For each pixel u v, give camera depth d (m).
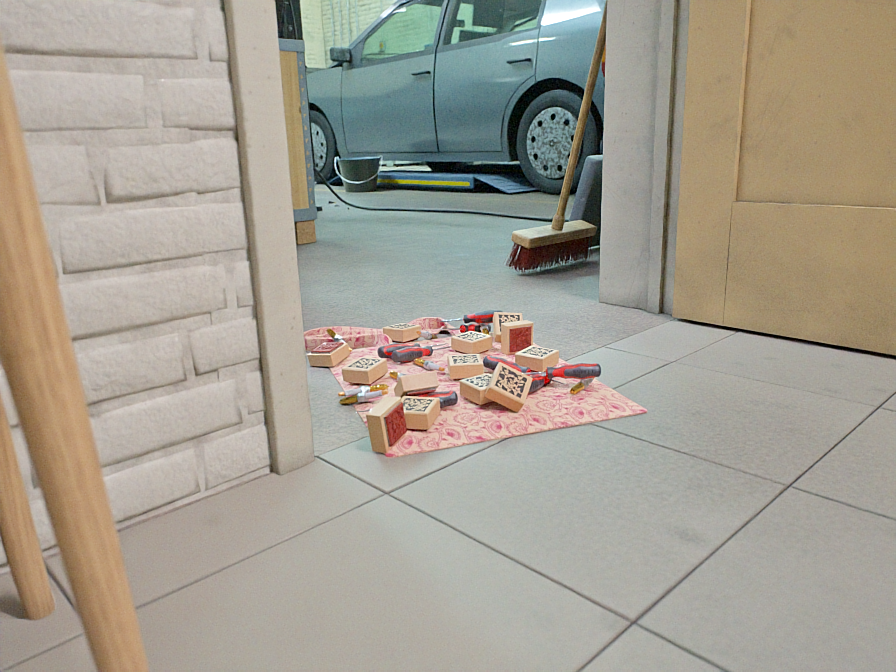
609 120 1.468
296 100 2.498
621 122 1.449
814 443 0.847
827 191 1.168
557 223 1.945
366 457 0.847
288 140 2.503
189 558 0.652
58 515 0.351
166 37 0.654
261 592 0.599
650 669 0.500
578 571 0.615
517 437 0.892
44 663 0.525
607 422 0.927
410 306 1.599
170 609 0.581
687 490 0.747
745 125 1.242
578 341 1.291
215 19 0.682
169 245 0.690
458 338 1.196
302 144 2.544
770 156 1.222
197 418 0.740
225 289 0.740
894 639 0.522
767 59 1.194
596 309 1.520
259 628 0.555
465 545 0.659
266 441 0.805
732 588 0.586
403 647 0.529
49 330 0.330
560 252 2.035
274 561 0.643
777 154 1.213
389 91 5.191
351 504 0.740
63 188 0.616
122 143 0.645
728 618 0.550
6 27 0.567
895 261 1.106
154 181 0.669
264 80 0.712
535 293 1.690
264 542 0.674
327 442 0.892
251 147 0.714
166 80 0.662
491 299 1.643
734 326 1.318
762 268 1.258
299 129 2.526
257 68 0.704
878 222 1.112
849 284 1.161
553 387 1.031
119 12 0.623
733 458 0.815
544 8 4.192
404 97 5.085
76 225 0.629
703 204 1.312
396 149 5.307
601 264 1.556
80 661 0.526
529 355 1.094
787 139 1.197
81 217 0.632
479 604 0.575
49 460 0.342
